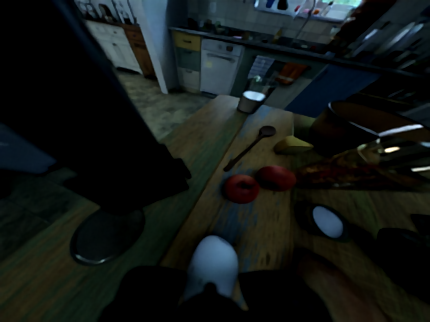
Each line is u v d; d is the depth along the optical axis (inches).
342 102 11.21
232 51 51.30
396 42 39.85
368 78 43.56
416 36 40.93
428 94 45.49
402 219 8.09
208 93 77.77
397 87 51.75
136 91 73.00
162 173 2.94
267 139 12.33
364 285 5.57
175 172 3.12
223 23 55.63
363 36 44.83
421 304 5.38
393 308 5.18
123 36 68.79
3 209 26.73
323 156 11.55
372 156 4.46
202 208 7.02
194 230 6.24
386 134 10.80
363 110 11.50
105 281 4.73
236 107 16.38
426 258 4.60
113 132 2.16
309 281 4.32
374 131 11.46
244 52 50.14
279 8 46.38
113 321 2.26
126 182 2.89
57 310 4.16
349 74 44.45
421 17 37.73
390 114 10.65
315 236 6.73
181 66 66.39
